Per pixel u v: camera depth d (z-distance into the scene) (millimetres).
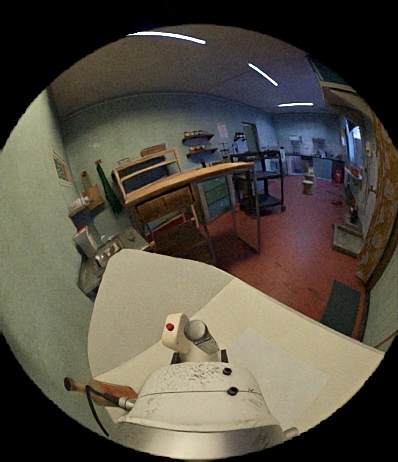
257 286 1162
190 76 1066
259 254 1486
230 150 2821
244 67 765
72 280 414
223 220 2368
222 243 1841
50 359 71
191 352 160
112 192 1581
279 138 4049
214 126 2322
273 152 1551
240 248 1662
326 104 529
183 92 1581
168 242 1260
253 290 225
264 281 1180
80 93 431
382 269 350
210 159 2573
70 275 417
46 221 348
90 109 860
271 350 130
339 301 671
